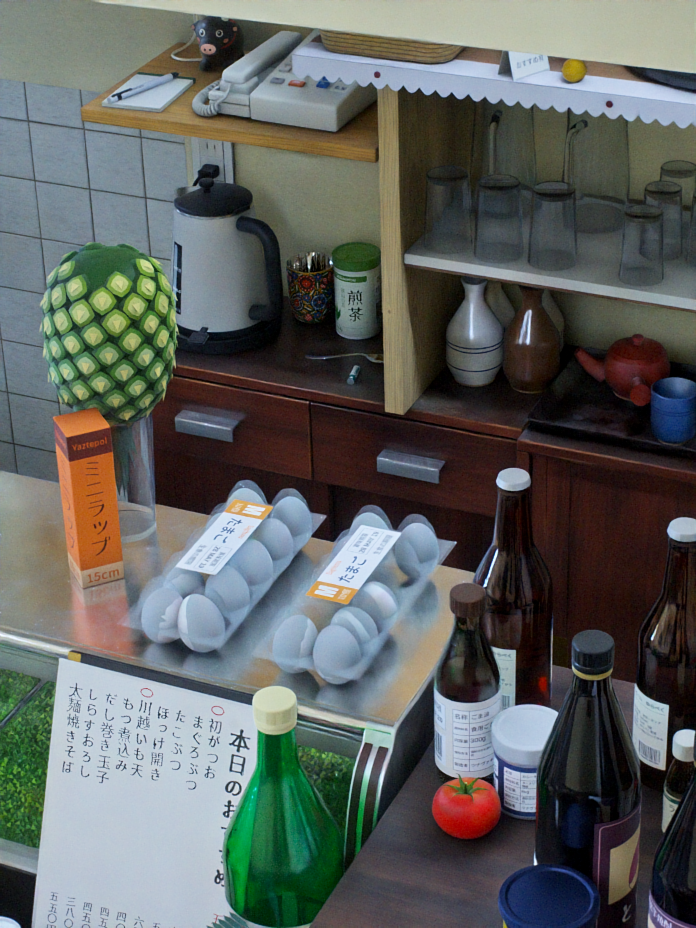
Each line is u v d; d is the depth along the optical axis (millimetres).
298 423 3229
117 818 2041
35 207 3596
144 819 2030
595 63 2772
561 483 3059
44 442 3832
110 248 2118
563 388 3153
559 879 1667
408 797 1935
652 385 2993
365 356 3251
